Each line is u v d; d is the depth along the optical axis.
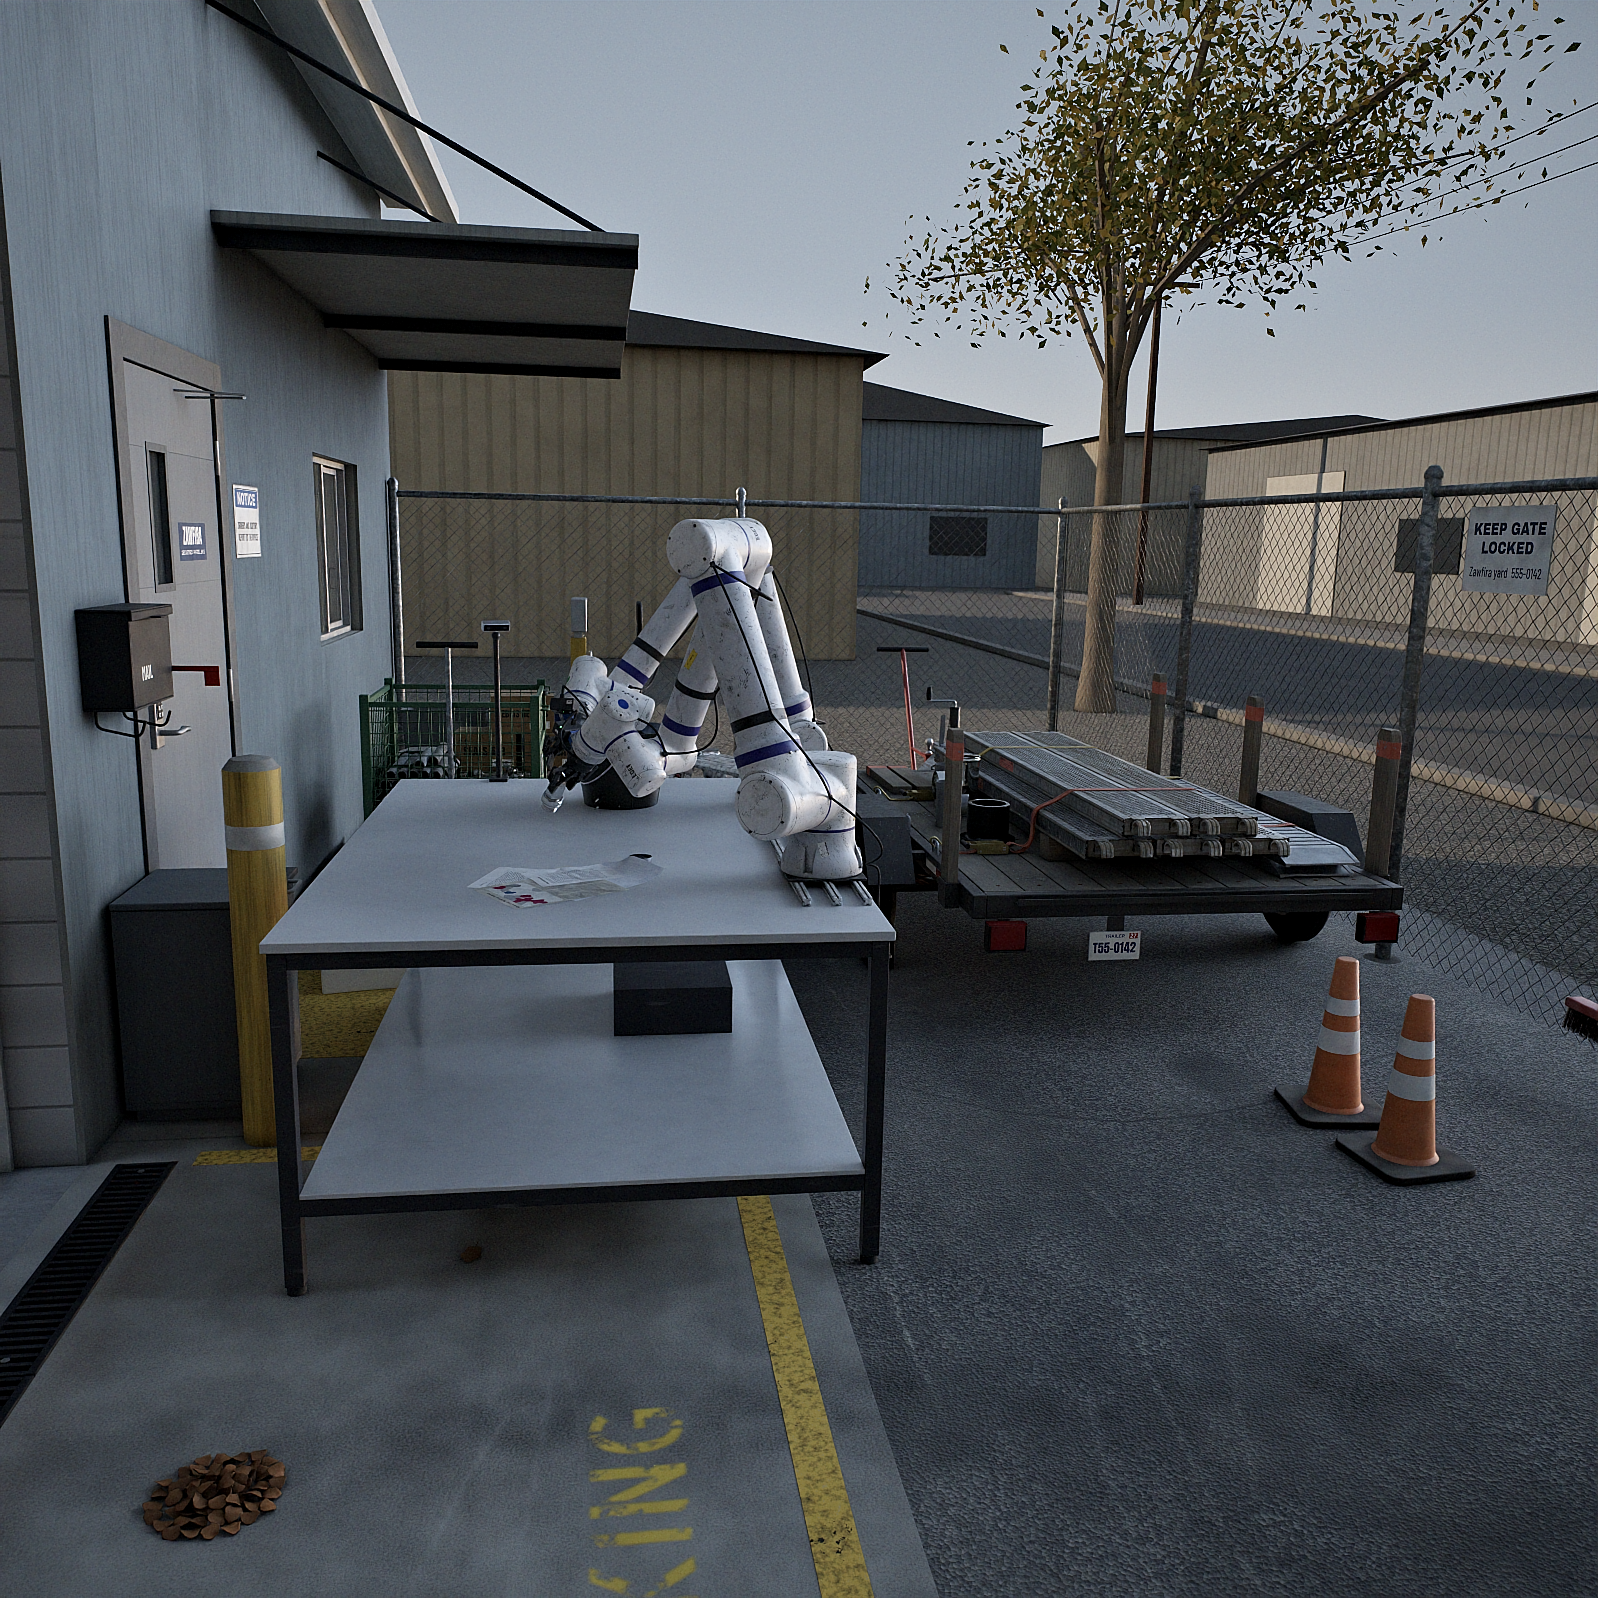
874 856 4.997
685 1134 3.165
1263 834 4.668
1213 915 6.042
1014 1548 2.201
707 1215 3.261
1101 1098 4.007
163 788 4.082
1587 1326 2.874
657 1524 2.237
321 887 3.151
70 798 3.357
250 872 3.426
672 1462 2.387
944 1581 2.128
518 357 7.998
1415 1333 2.834
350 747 7.167
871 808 5.240
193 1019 3.653
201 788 4.474
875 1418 2.520
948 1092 4.025
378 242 4.795
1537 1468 2.423
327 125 6.680
